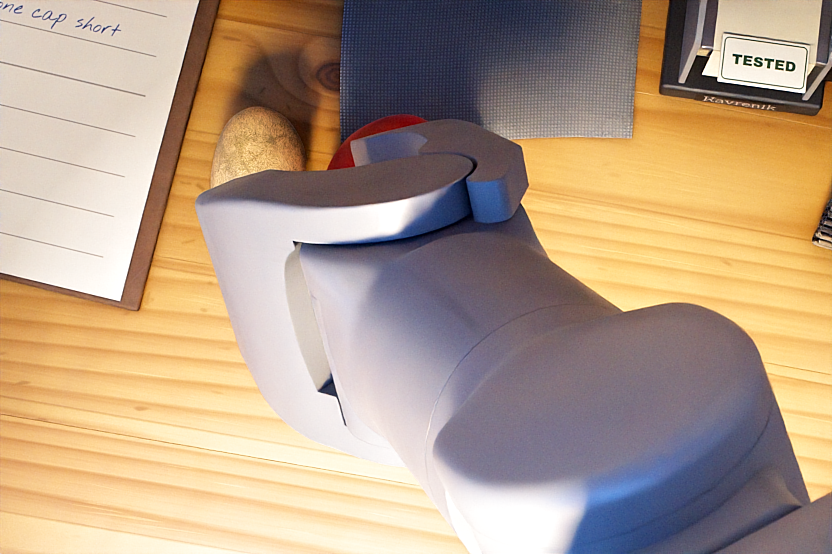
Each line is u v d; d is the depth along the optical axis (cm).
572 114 59.9
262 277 40.2
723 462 23.9
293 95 59.6
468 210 37.2
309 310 40.7
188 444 59.4
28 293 59.2
